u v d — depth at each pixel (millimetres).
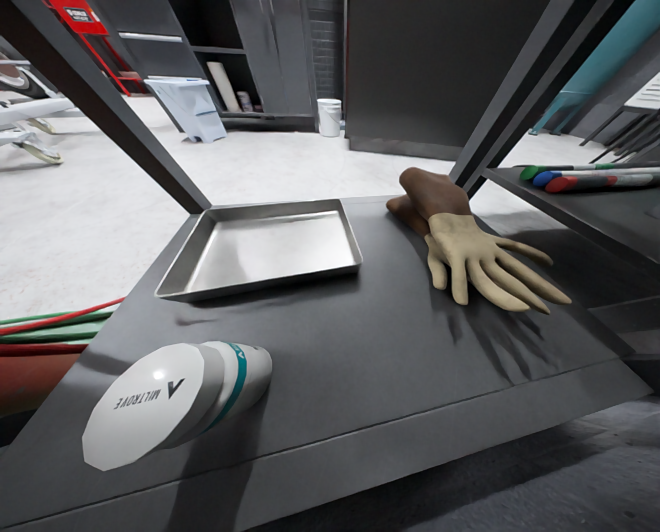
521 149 1486
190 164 984
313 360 193
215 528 121
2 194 703
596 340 221
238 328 213
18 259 487
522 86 276
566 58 346
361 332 216
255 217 355
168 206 693
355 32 808
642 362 193
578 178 413
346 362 193
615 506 146
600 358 206
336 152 1232
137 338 201
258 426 156
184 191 325
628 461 184
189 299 220
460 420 164
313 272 232
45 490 128
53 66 184
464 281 206
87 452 75
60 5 1929
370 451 148
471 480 201
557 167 466
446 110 968
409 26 762
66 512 123
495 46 757
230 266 273
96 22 2052
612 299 477
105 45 2471
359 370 188
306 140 1406
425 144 1131
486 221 713
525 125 445
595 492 161
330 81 1802
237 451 145
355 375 185
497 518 156
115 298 420
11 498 126
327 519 189
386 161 1148
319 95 1881
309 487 134
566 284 506
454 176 425
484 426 162
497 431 160
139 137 250
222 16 1221
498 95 304
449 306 245
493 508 165
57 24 179
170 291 218
